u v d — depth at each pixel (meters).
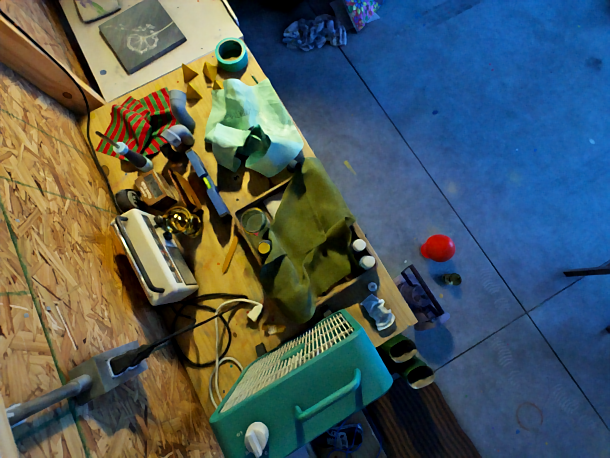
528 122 1.770
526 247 1.613
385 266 1.612
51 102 0.760
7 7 0.807
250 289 0.725
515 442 1.418
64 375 0.407
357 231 0.715
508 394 1.463
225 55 0.871
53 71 0.718
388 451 1.425
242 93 0.762
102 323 0.524
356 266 0.710
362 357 0.409
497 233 1.634
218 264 0.740
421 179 1.712
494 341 1.516
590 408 1.441
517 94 1.811
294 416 0.395
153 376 0.576
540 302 1.551
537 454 1.406
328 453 1.273
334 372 0.405
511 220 1.647
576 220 1.637
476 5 1.958
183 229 0.674
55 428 0.361
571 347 1.501
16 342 0.371
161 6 1.041
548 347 1.504
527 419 1.438
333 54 1.907
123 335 0.558
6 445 0.166
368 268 0.660
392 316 0.702
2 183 0.480
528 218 1.647
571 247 1.607
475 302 1.560
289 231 0.732
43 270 0.466
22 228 0.471
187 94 0.830
